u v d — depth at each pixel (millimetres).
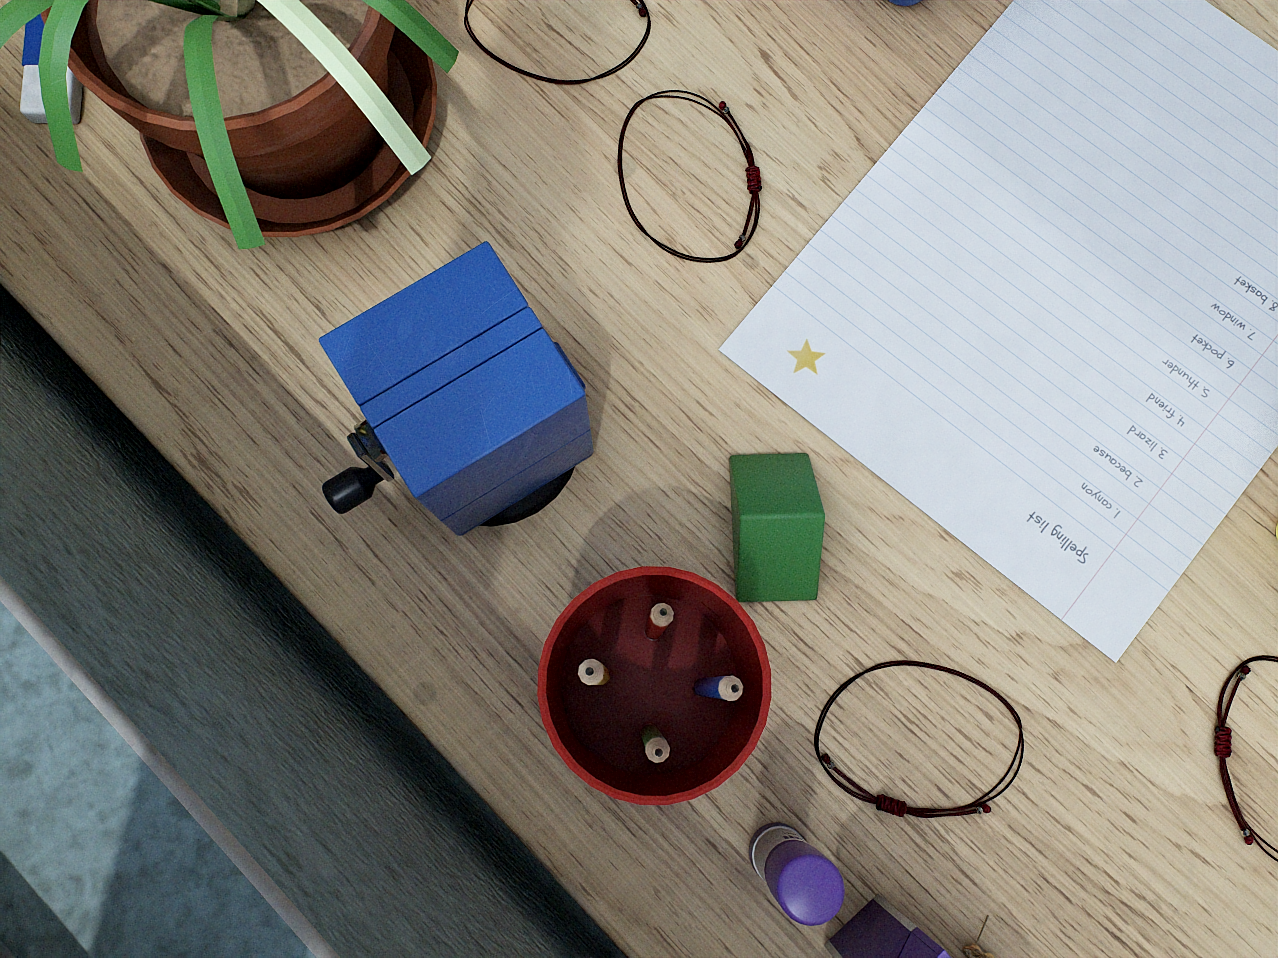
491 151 521
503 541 487
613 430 497
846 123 526
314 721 425
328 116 424
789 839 421
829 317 507
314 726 419
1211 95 530
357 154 490
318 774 375
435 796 494
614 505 491
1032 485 494
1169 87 530
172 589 408
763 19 535
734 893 462
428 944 331
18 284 506
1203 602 487
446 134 522
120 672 300
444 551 486
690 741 469
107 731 276
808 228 516
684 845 465
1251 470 497
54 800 273
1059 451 497
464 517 448
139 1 436
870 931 431
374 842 366
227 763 312
